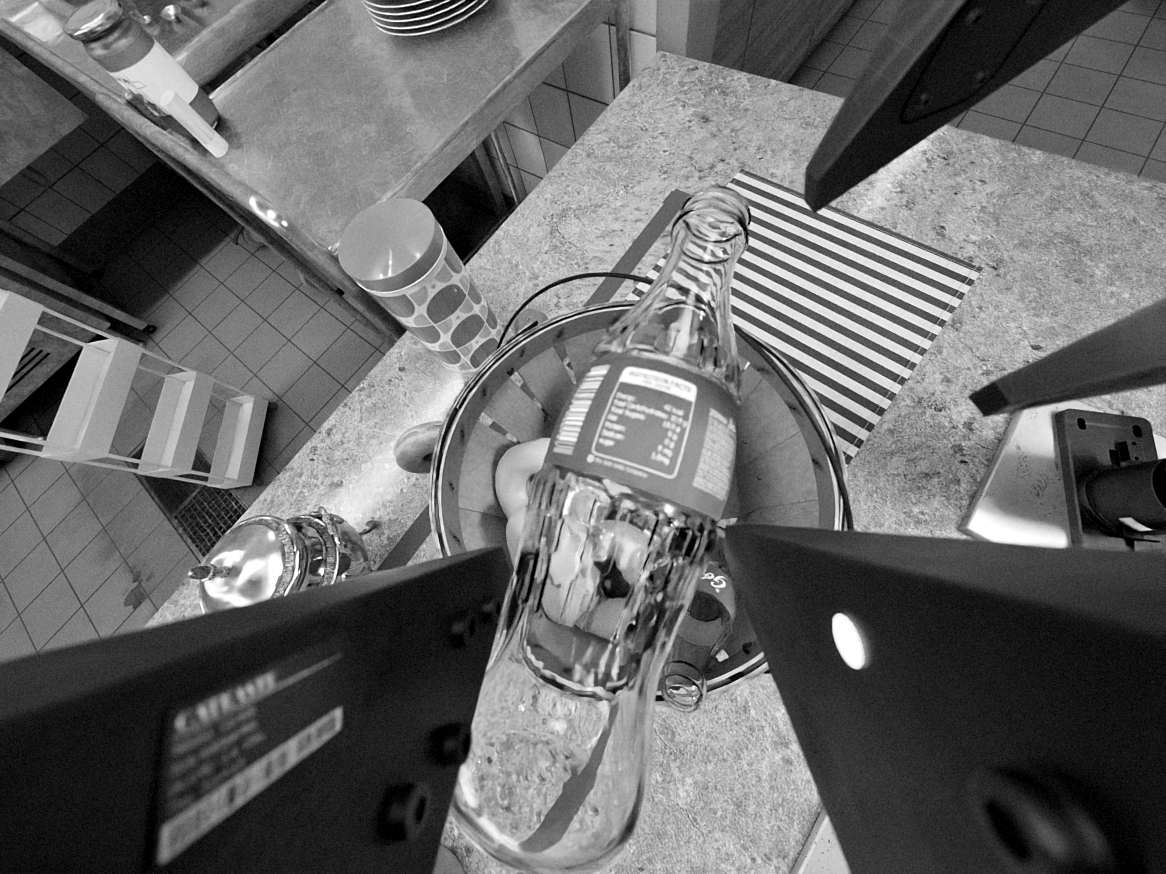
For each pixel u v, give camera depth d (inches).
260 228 33.95
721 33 39.23
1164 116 54.40
